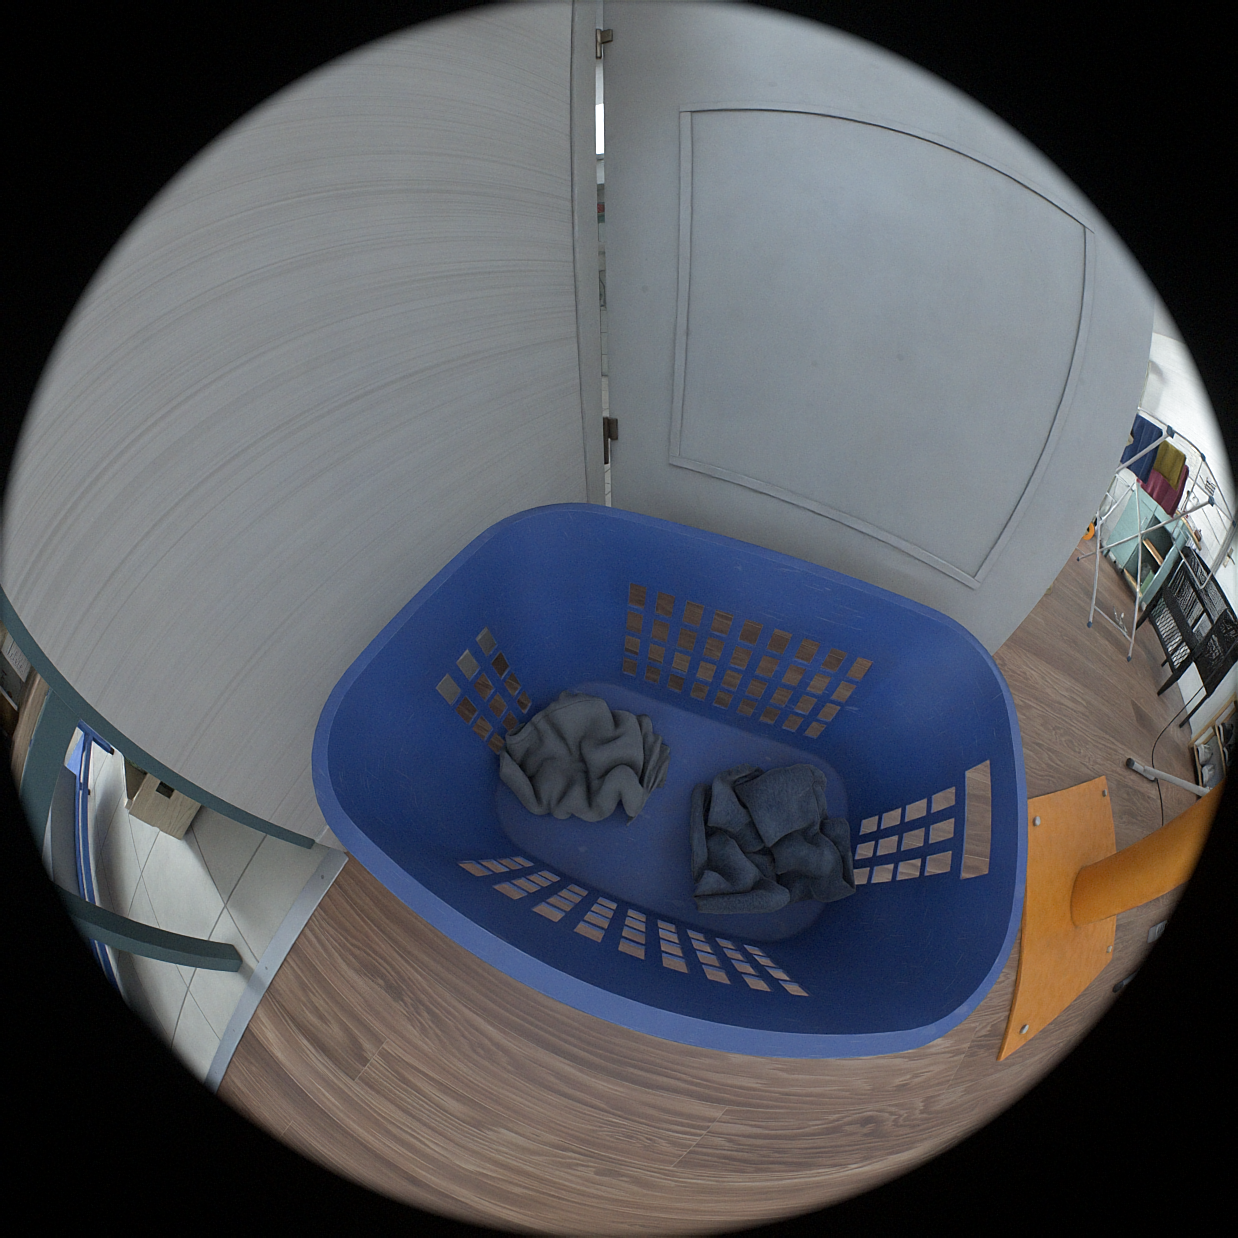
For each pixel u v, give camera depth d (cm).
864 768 38.6
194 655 15.4
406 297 21.2
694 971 17.0
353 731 23.0
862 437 40.0
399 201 13.0
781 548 60.5
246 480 16.7
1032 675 49.7
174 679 13.5
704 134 16.3
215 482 14.1
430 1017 20.8
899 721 33.9
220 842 28.2
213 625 17.0
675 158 21.3
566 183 24.7
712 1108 12.4
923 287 20.4
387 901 31.1
